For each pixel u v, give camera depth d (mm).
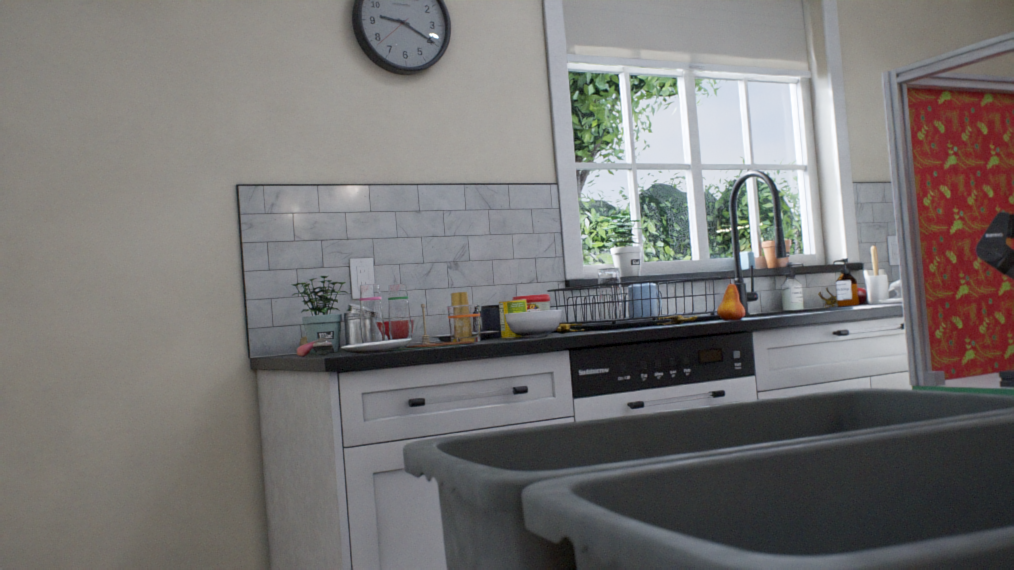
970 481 717
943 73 2781
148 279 2588
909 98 2767
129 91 2595
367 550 2188
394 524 2230
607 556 478
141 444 2554
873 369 2980
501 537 687
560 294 3178
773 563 384
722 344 2707
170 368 2600
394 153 2942
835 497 678
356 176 2881
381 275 2890
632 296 2765
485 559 715
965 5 4254
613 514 498
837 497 678
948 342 2779
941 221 2797
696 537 635
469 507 736
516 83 3159
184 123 2657
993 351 2866
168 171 2629
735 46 3707
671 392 2614
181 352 2616
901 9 4057
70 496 2467
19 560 2404
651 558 435
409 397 2265
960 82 2812
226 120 2711
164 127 2631
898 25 4042
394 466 2231
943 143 2822
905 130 2701
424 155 2989
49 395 2459
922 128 2785
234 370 2679
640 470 626
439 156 3013
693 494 636
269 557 2687
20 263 2446
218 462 2643
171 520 2577
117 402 2533
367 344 2390
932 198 2786
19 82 2471
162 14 2647
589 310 3228
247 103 2742
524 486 628
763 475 658
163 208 2617
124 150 2579
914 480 701
